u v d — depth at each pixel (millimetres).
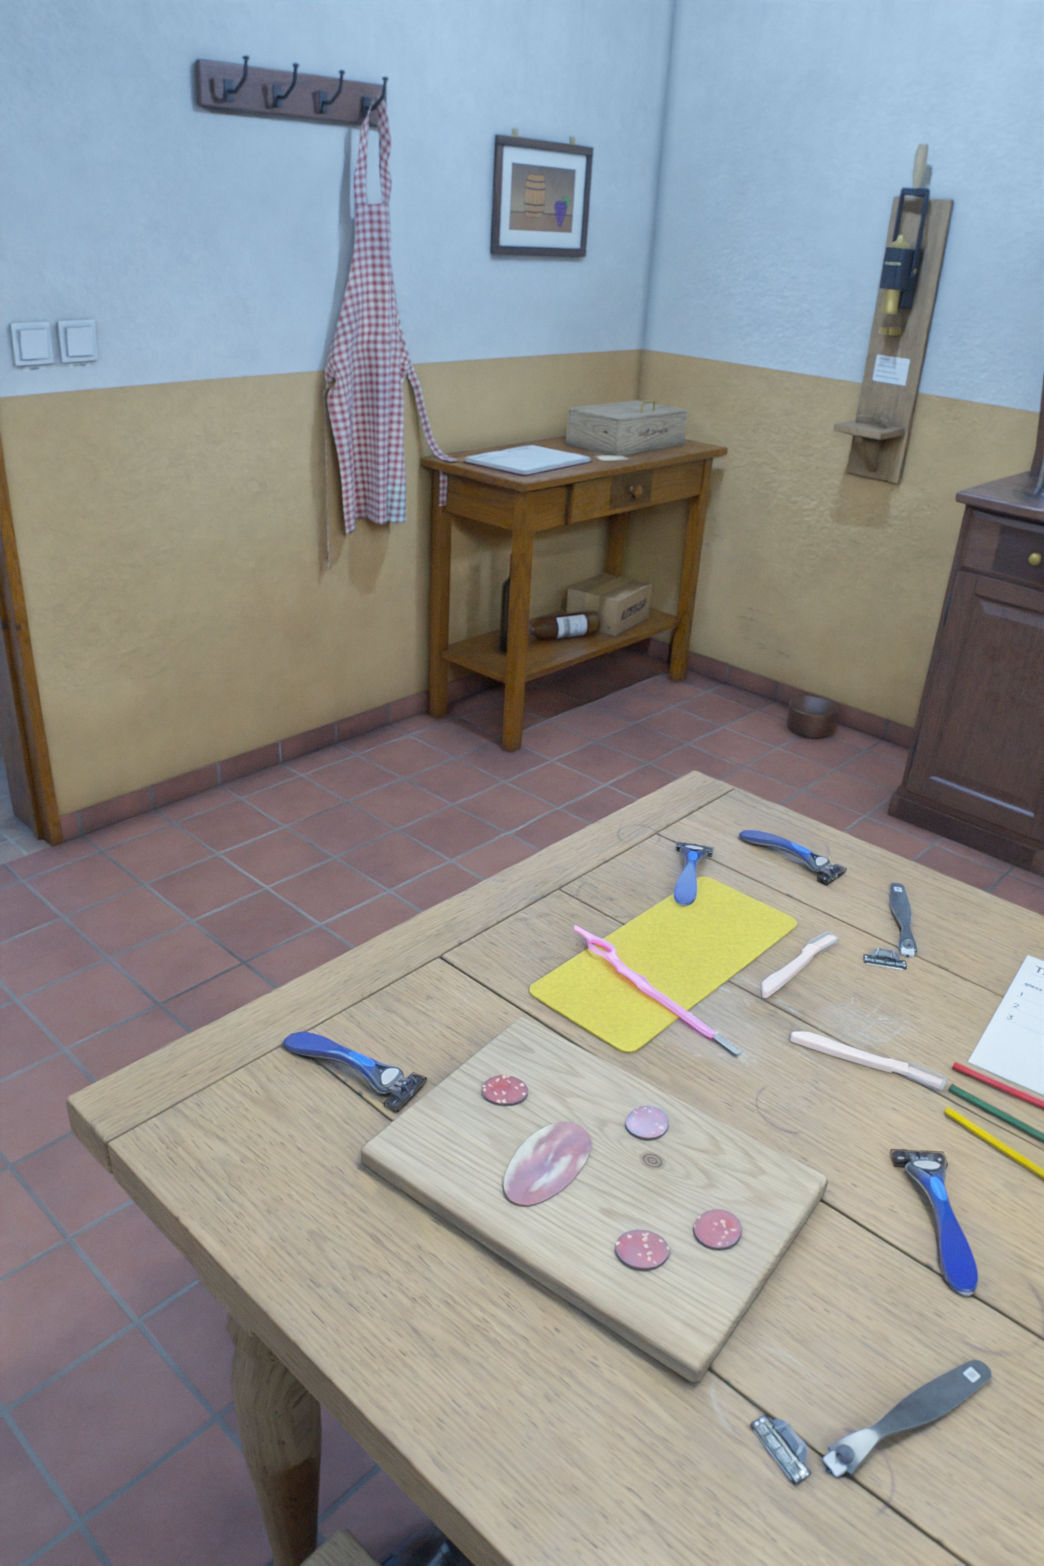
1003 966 1114
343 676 3144
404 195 2711
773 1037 998
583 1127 863
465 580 3379
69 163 2103
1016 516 2536
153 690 2689
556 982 1049
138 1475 1327
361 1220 792
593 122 3090
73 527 2387
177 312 2386
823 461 3302
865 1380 696
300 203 2509
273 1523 1112
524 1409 669
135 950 2284
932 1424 670
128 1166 824
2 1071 1943
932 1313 744
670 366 3563
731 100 3133
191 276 2379
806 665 3565
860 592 3354
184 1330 1513
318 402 2748
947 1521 616
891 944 1143
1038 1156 880
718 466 3559
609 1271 743
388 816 2848
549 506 2967
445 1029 985
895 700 3386
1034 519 2474
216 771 2919
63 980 2182
